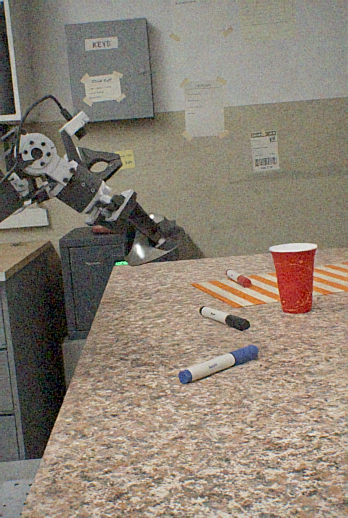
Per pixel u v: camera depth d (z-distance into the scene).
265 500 0.596
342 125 2.755
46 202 1.435
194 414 0.796
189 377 0.894
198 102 2.757
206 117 2.764
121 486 0.641
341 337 1.046
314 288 1.382
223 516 0.576
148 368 0.974
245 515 0.575
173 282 1.563
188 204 2.820
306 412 0.776
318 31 2.706
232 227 2.827
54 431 0.780
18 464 1.430
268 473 0.643
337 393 0.825
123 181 2.815
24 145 0.937
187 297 1.400
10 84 2.691
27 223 2.822
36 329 2.553
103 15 2.724
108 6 2.718
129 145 2.793
